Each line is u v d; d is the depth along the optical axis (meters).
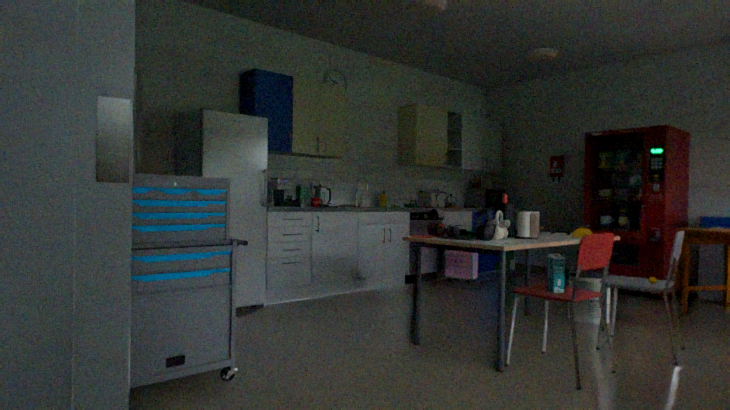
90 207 0.433
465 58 5.937
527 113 6.931
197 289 2.405
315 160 5.349
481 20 4.696
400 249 5.453
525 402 2.325
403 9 4.462
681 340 3.237
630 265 5.150
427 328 3.660
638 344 3.336
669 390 2.509
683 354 3.127
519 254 7.007
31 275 0.392
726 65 5.137
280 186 4.594
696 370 2.825
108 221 0.443
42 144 0.396
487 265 6.692
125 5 0.449
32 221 0.392
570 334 3.562
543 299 2.690
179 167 4.252
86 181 0.430
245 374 2.631
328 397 2.343
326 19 4.741
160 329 2.298
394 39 5.289
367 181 5.531
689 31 4.891
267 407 2.218
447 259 5.815
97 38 0.434
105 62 0.439
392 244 5.368
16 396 0.387
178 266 2.352
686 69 5.419
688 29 4.837
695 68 5.353
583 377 2.677
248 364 2.791
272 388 2.442
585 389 2.503
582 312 3.904
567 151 6.469
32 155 0.391
